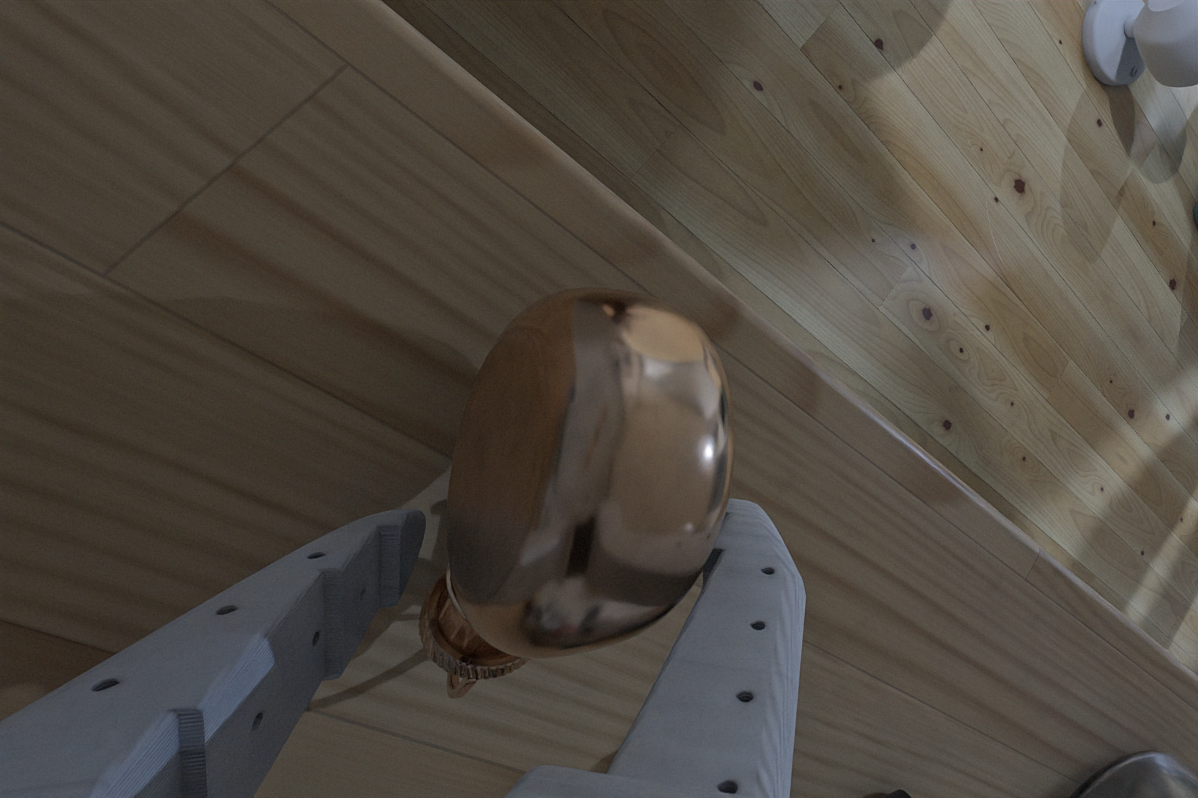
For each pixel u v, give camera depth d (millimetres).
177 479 88
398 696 104
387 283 99
